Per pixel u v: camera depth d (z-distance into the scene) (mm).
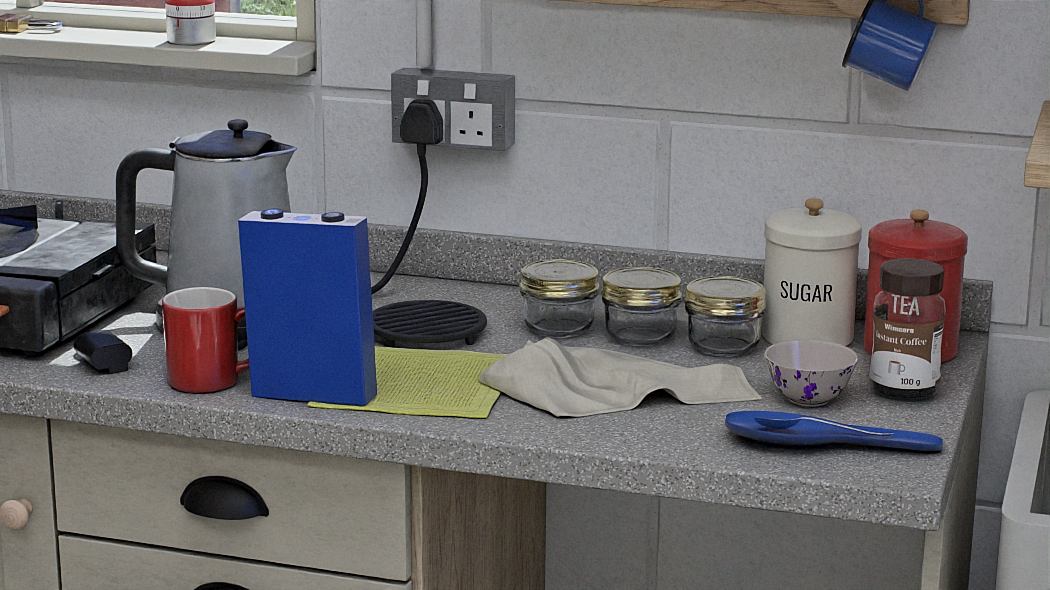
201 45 2577
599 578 2657
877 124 2377
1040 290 2380
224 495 2180
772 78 2396
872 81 2363
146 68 2635
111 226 2478
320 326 2120
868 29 2239
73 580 2295
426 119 2468
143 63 2577
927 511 1939
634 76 2445
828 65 2372
